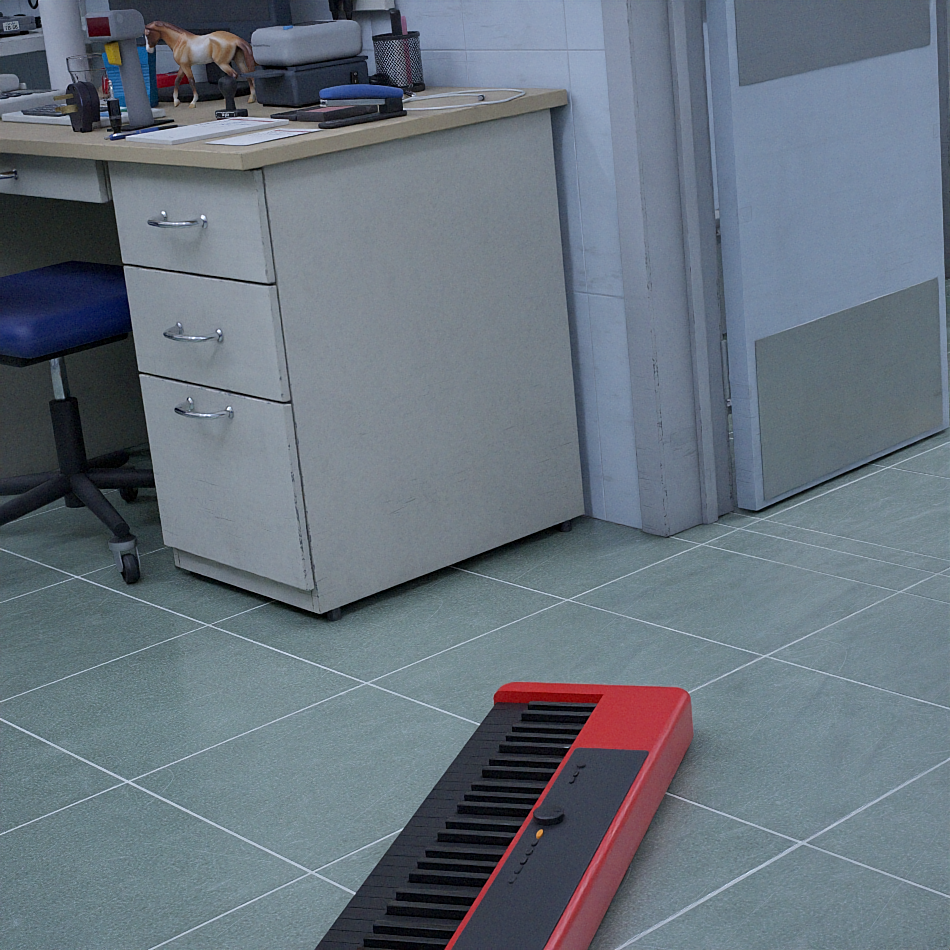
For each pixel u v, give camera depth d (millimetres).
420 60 3551
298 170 2976
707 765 2529
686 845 2331
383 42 3494
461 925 2055
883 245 3591
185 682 2967
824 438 3549
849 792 2420
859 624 2930
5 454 4013
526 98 3230
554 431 3404
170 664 3042
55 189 3366
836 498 3496
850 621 2945
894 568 3138
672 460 3361
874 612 2969
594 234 3336
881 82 3519
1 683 3034
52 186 3371
